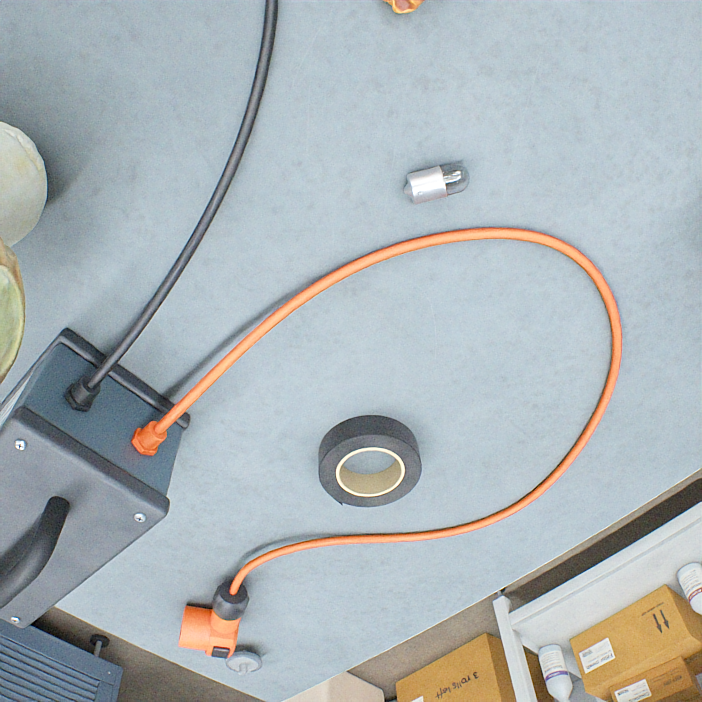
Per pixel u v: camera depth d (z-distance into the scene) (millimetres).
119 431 332
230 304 346
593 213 327
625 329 371
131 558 465
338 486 404
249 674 573
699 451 436
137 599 496
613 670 1580
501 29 272
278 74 279
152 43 267
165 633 527
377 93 287
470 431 409
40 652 1636
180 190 308
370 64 279
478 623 1932
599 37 275
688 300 361
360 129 296
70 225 313
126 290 337
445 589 508
